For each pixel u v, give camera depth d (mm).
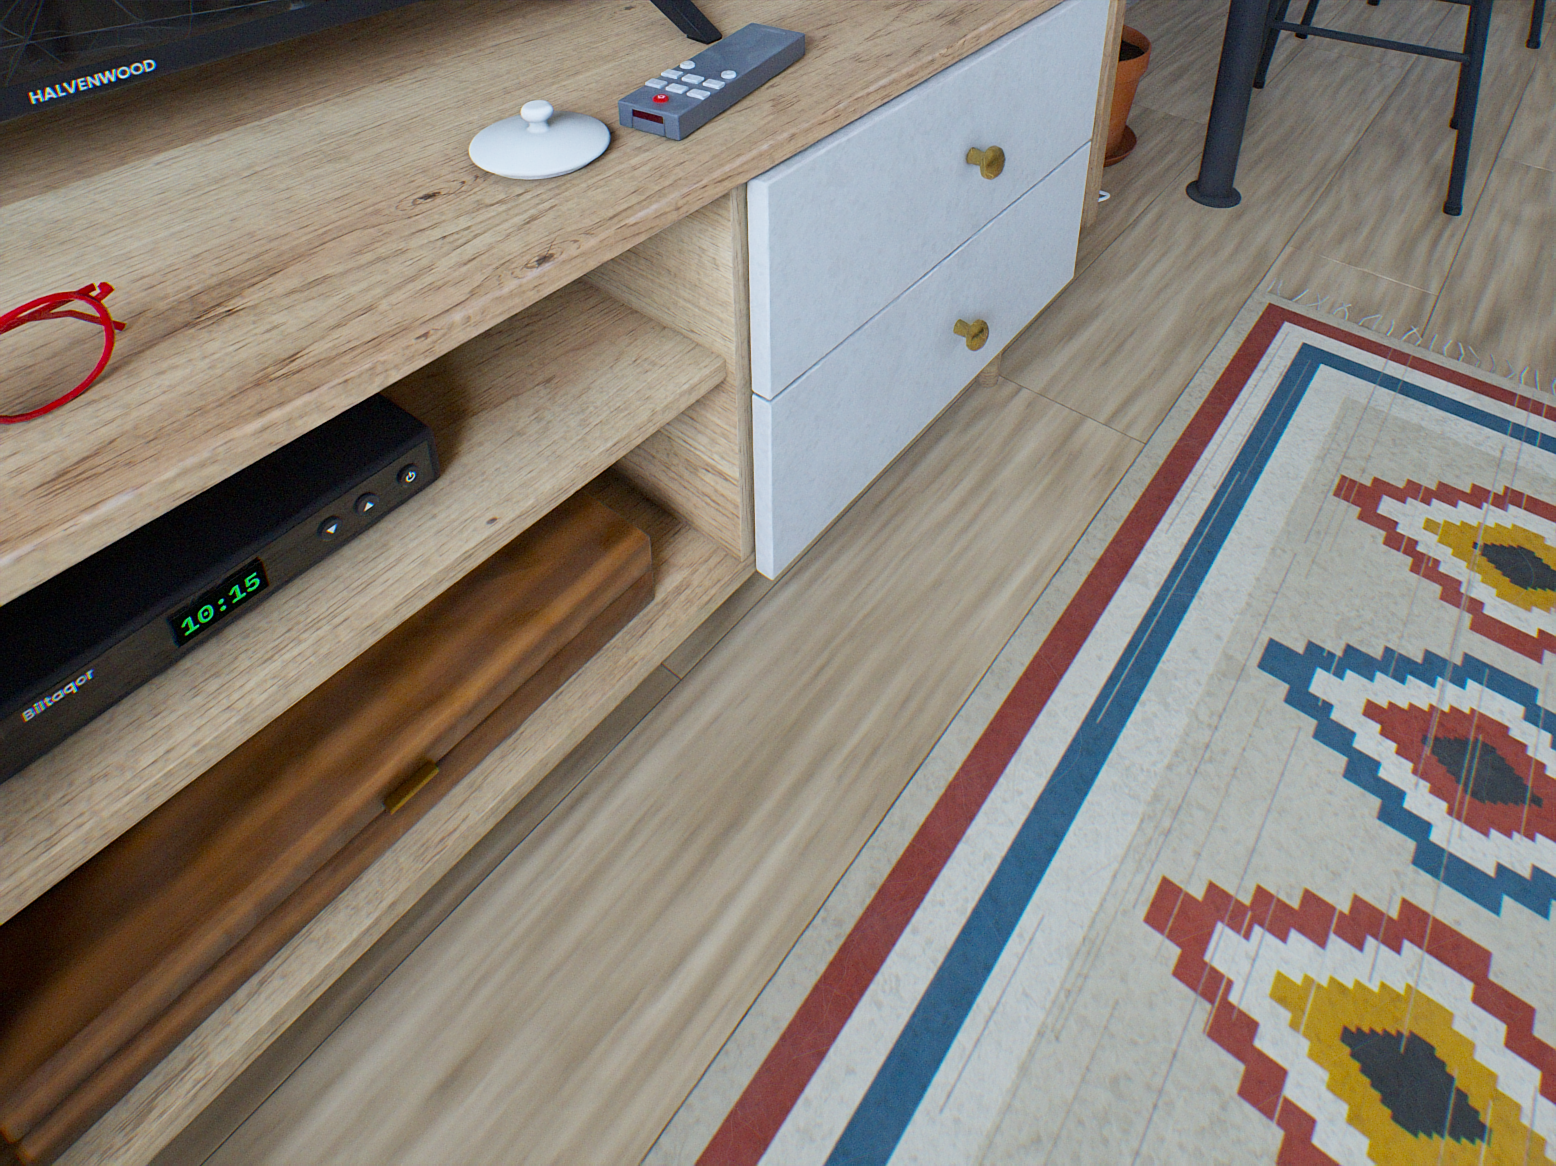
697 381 676
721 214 649
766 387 697
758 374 698
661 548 778
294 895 539
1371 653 881
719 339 693
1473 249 1462
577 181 587
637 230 558
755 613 911
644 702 834
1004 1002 653
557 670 667
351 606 518
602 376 677
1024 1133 597
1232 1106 609
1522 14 2344
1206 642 887
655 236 699
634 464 816
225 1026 511
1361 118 1840
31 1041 456
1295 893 713
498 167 582
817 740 809
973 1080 618
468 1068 622
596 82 709
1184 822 754
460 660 626
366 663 623
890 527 999
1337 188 1612
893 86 731
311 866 541
